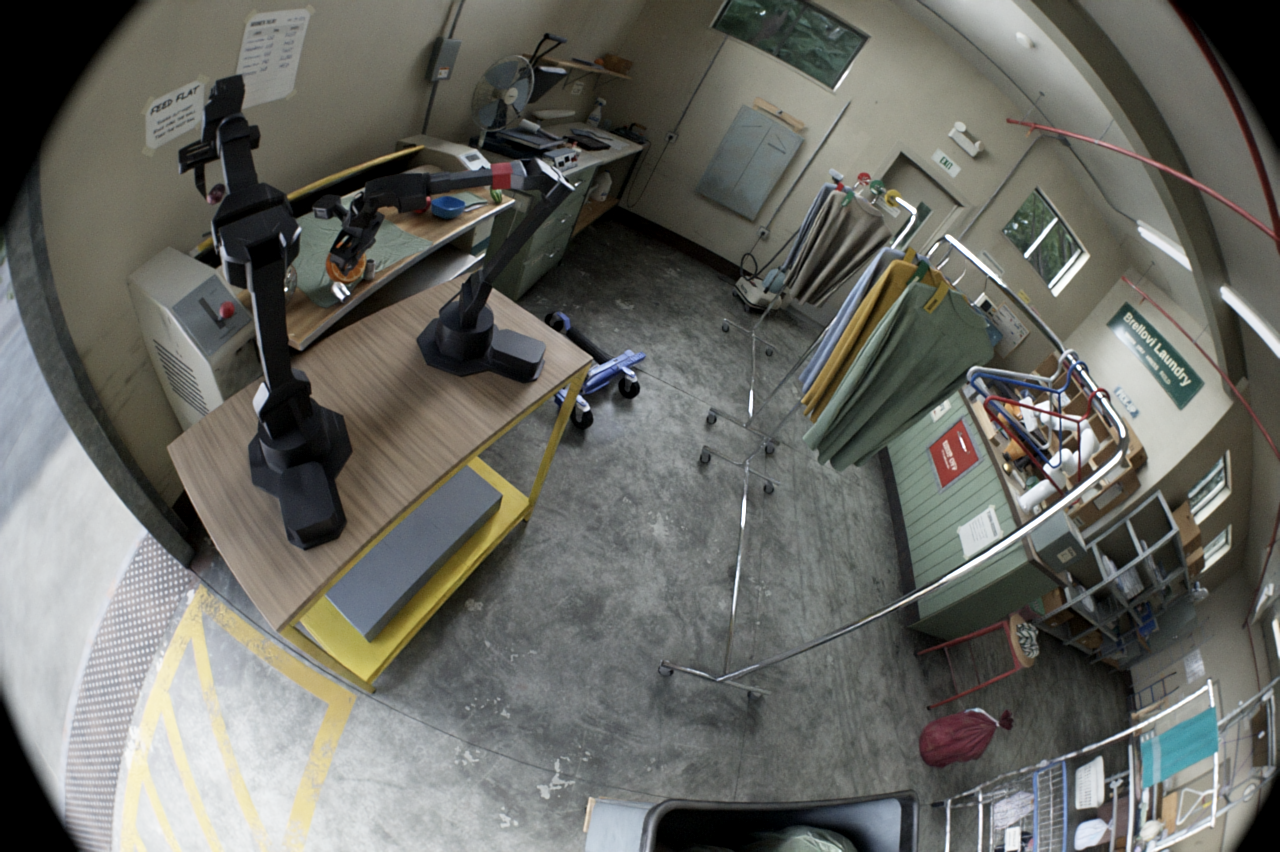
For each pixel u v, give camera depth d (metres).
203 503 0.446
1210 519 1.853
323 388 0.682
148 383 0.604
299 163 0.836
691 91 2.799
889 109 2.489
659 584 1.755
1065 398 2.964
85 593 0.473
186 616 0.788
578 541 1.718
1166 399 1.921
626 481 2.006
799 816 1.143
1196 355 1.545
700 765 1.342
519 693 1.269
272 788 0.670
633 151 2.804
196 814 0.415
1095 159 1.519
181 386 0.594
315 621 0.970
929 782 1.597
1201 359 1.483
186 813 0.386
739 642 1.737
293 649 0.982
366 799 0.825
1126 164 1.152
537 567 1.576
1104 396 0.510
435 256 1.414
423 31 0.879
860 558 2.394
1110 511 2.383
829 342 1.541
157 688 0.574
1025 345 3.616
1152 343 2.110
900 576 2.467
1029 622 2.992
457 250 1.500
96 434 0.385
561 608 1.520
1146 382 2.184
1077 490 0.531
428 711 1.099
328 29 0.523
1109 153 1.259
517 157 1.728
